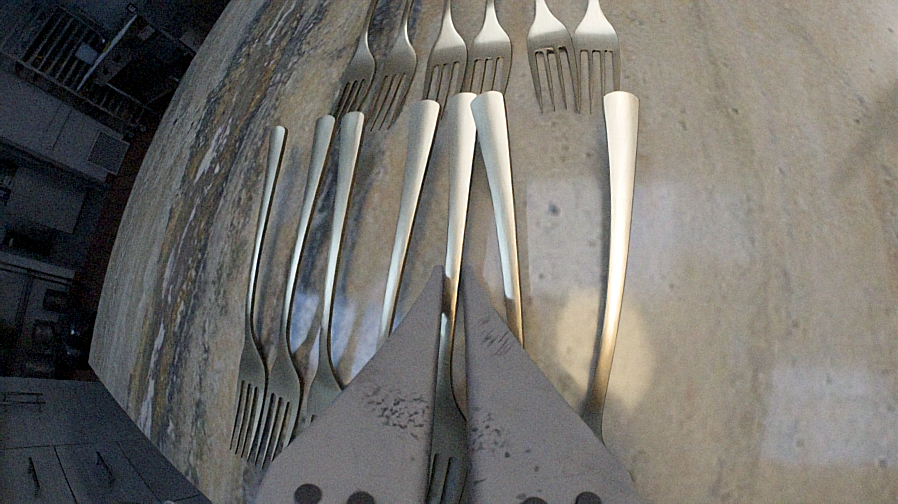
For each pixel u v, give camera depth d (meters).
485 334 0.093
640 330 0.117
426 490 0.056
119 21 2.075
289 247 0.200
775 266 0.098
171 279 0.252
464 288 0.125
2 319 1.805
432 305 0.110
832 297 0.084
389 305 0.144
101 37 1.936
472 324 0.098
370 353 0.159
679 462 0.094
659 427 0.102
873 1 0.094
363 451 0.055
